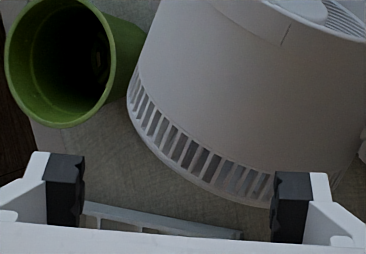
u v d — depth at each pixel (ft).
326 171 1.804
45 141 2.797
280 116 1.660
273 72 1.608
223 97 1.673
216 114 1.697
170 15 1.742
